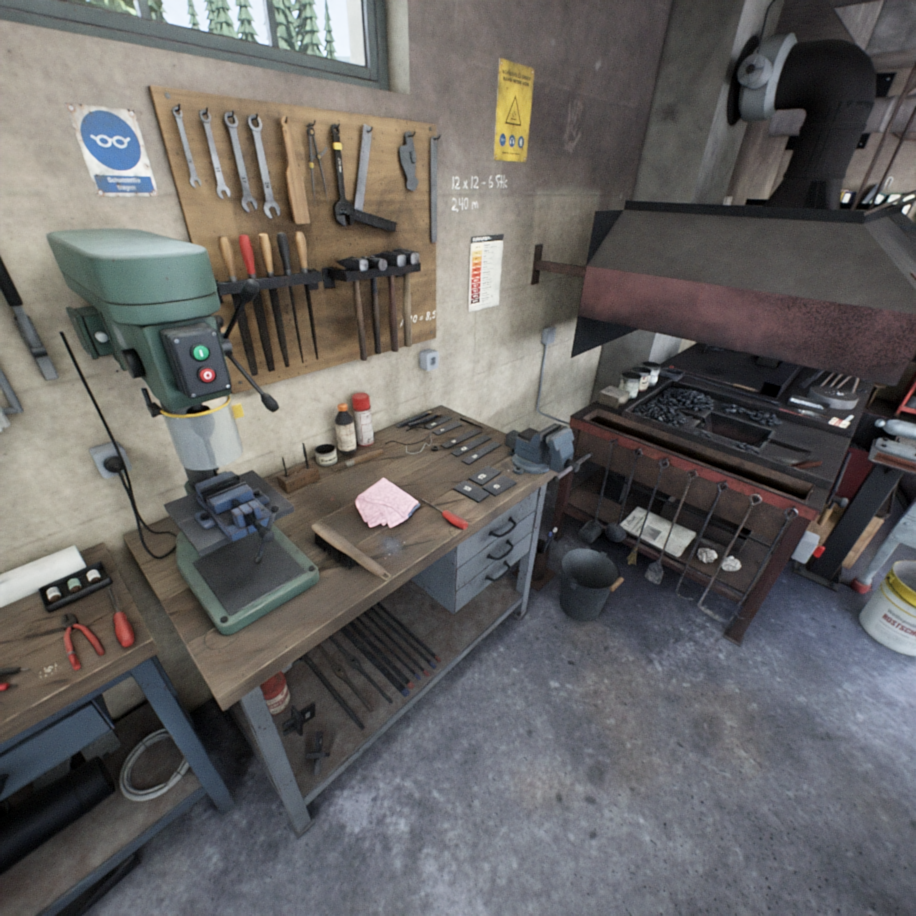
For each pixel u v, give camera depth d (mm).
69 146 902
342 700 1574
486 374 2220
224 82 1040
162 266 683
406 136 1385
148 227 1043
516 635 2021
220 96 1030
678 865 1348
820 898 1292
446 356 1957
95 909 1239
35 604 1049
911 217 3864
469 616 1907
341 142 1265
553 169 1985
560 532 2577
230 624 975
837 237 1426
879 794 1519
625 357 2951
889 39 3176
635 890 1297
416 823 1421
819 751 1631
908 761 1609
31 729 887
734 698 1794
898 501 2969
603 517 2370
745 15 2011
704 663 1923
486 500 1433
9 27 794
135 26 976
